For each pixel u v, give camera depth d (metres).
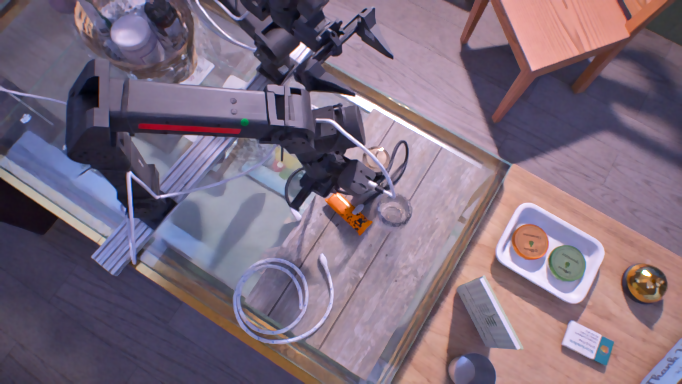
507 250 1.003
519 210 1.000
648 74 2.164
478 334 0.960
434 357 0.947
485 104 2.116
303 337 0.899
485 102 2.119
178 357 1.815
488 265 0.998
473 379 0.930
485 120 2.095
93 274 1.899
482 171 1.000
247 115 0.599
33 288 1.882
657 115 2.108
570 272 0.970
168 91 0.567
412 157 1.007
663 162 2.047
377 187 0.727
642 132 2.085
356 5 2.253
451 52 2.187
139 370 1.801
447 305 0.975
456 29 2.221
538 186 1.047
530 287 0.986
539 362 0.946
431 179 0.994
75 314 1.856
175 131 0.590
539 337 0.959
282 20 0.761
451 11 2.248
